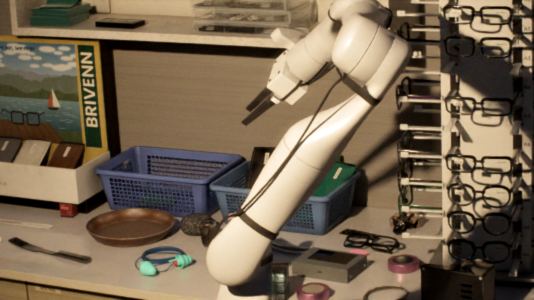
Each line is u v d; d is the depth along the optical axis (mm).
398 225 3077
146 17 3334
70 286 2917
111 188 3408
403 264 2863
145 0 3360
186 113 3411
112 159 3368
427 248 2993
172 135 3446
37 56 3375
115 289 2868
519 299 2699
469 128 2722
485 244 2674
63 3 3317
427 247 2999
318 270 2850
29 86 3411
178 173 3426
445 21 2672
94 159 3314
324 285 2775
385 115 3188
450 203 2780
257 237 2234
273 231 2231
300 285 2781
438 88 3114
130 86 3457
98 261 3010
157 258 3013
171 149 3425
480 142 2724
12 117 3461
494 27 2647
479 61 2676
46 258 3040
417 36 3077
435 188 2951
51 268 2980
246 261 2251
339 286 2814
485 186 2748
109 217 3228
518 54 2828
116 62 3454
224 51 3316
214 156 3378
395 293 2764
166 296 2818
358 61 2093
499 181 2736
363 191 3269
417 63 3118
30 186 3309
